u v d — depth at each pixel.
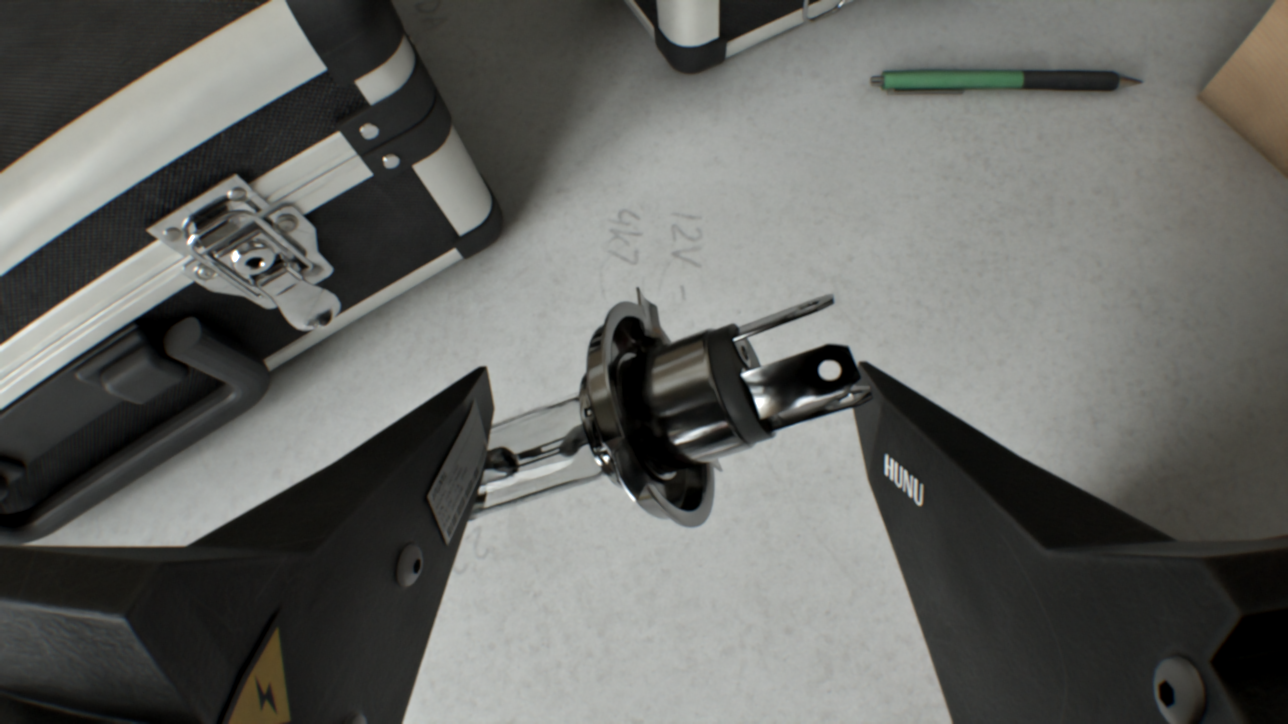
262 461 0.291
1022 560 0.074
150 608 0.051
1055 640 0.069
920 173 0.311
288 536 0.076
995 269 0.291
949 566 0.091
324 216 0.240
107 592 0.050
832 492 0.265
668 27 0.312
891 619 0.246
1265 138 0.292
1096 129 0.312
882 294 0.292
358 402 0.297
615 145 0.333
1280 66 0.264
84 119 0.173
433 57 0.365
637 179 0.324
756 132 0.328
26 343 0.203
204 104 0.179
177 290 0.226
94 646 0.051
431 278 0.316
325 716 0.076
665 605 0.256
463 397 0.113
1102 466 0.257
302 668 0.072
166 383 0.240
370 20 0.187
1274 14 0.252
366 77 0.201
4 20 0.201
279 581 0.068
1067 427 0.264
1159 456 0.256
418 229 0.274
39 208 0.173
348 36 0.186
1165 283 0.281
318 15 0.180
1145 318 0.277
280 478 0.288
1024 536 0.074
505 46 0.363
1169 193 0.296
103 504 0.291
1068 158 0.307
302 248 0.243
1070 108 0.317
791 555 0.258
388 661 0.091
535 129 0.341
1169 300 0.278
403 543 0.094
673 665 0.248
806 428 0.275
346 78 0.196
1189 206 0.293
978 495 0.083
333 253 0.258
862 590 0.251
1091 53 0.328
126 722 0.057
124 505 0.290
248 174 0.207
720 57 0.329
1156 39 0.328
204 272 0.223
